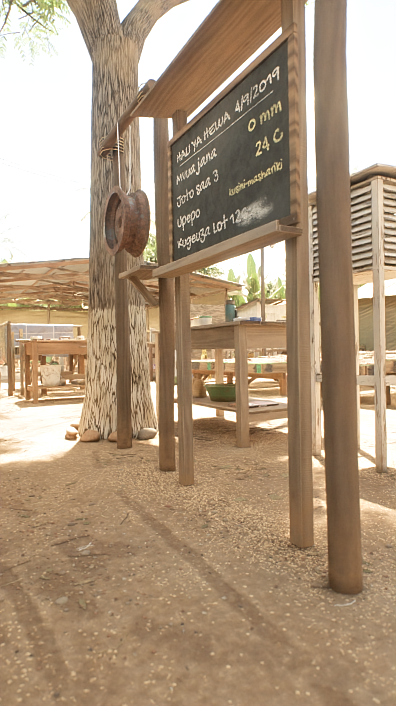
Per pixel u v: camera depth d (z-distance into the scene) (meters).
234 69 1.913
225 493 2.023
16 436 3.515
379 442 2.305
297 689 0.852
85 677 0.894
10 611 1.128
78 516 1.773
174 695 0.843
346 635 1.009
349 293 1.178
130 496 2.006
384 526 1.618
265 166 1.554
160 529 1.629
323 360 1.203
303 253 1.449
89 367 3.484
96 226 3.431
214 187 1.845
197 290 15.764
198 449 2.931
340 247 1.173
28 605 1.154
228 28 1.621
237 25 1.613
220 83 2.012
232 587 1.222
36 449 3.025
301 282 1.445
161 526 1.656
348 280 1.176
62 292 18.222
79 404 5.602
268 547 1.464
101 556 1.422
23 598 1.187
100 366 3.410
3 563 1.388
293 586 1.221
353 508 1.180
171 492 2.052
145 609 1.126
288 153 1.450
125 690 0.858
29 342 5.770
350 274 1.186
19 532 1.626
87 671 0.911
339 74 1.185
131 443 3.036
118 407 3.003
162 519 1.725
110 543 1.511
